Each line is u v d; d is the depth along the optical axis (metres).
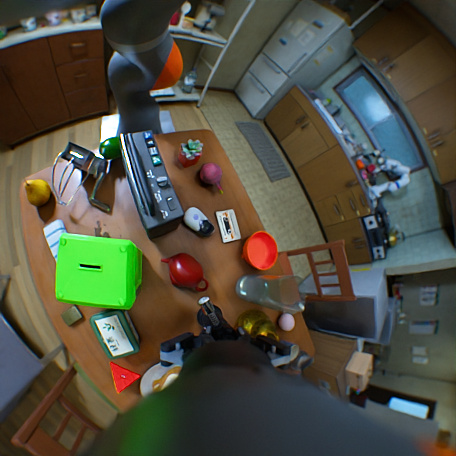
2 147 0.403
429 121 0.525
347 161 1.298
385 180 1.335
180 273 0.324
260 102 1.646
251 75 1.510
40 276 0.211
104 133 0.521
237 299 0.456
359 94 1.166
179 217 0.304
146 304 0.338
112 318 0.246
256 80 1.506
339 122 1.502
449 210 0.685
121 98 0.335
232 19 0.734
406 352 1.235
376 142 1.281
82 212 0.309
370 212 1.276
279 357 0.114
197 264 0.382
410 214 1.166
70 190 0.298
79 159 0.248
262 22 0.805
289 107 1.523
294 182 1.921
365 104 1.178
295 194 1.860
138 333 0.305
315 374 0.754
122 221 0.361
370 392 1.388
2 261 0.377
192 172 0.493
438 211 0.838
